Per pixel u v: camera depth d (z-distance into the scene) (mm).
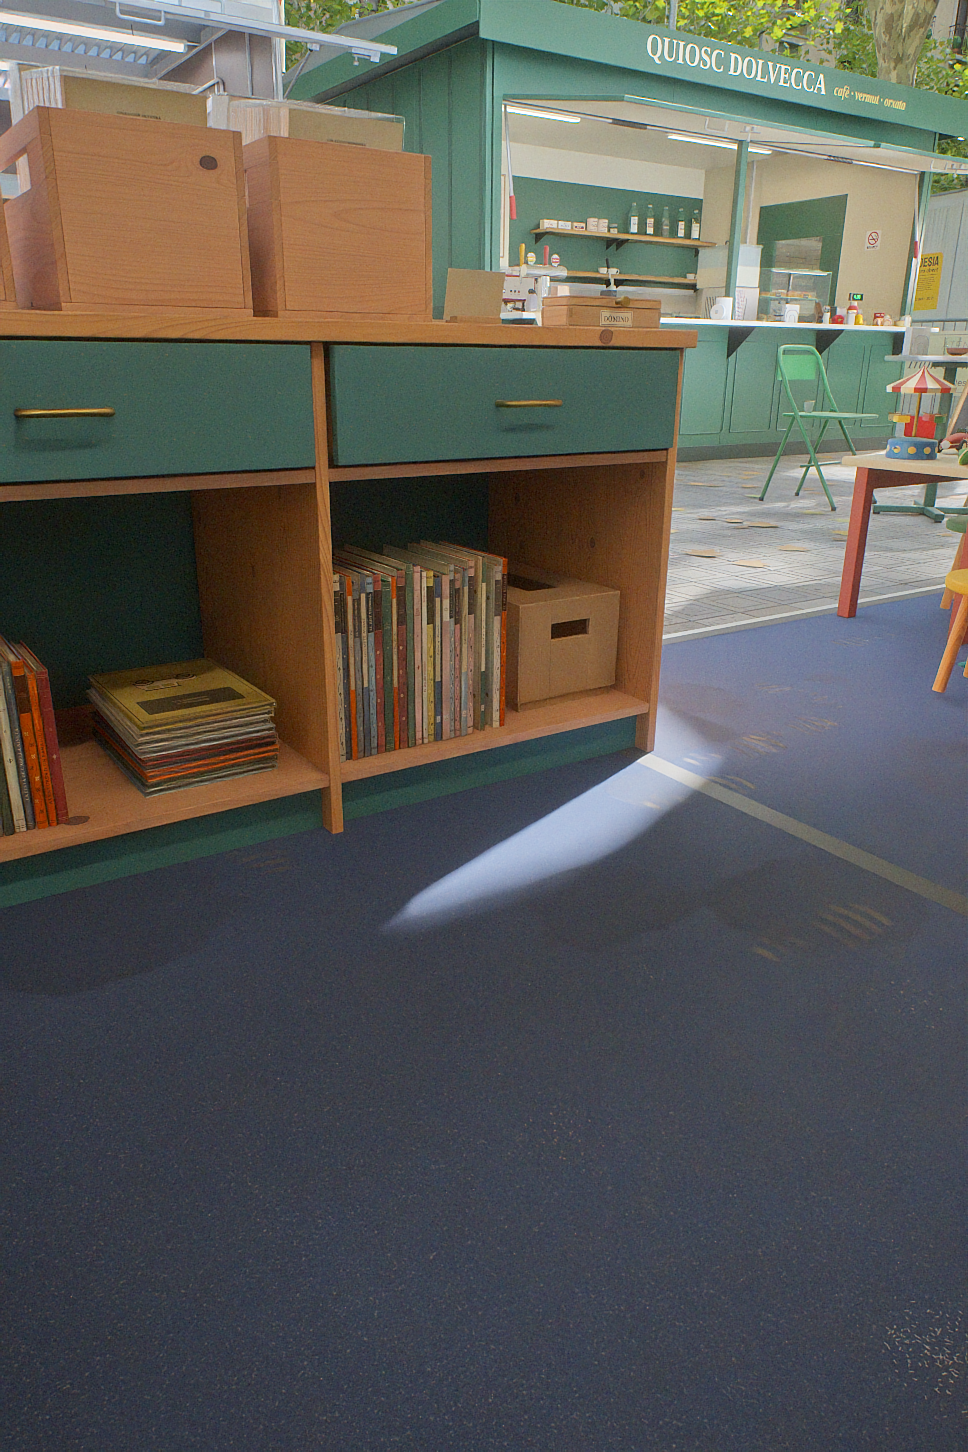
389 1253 860
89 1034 1134
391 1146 977
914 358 4608
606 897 1432
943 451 3067
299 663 1596
